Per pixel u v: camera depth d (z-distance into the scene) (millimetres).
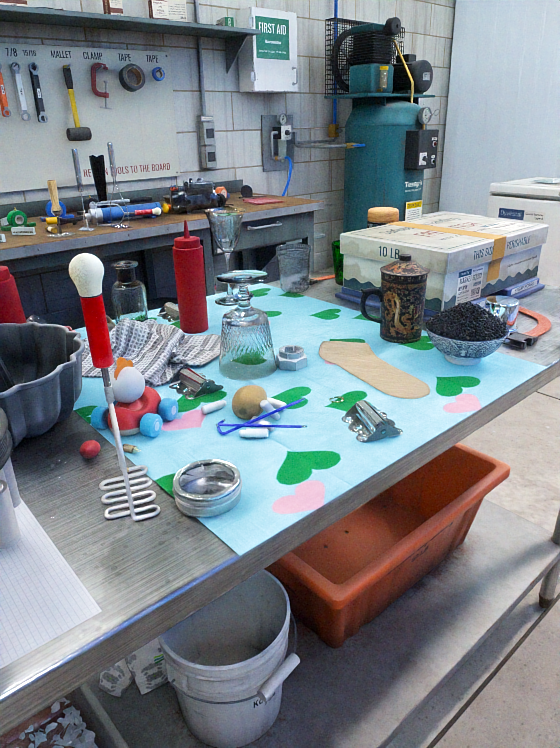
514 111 3937
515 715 1241
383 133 3228
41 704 408
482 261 1083
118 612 451
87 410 775
